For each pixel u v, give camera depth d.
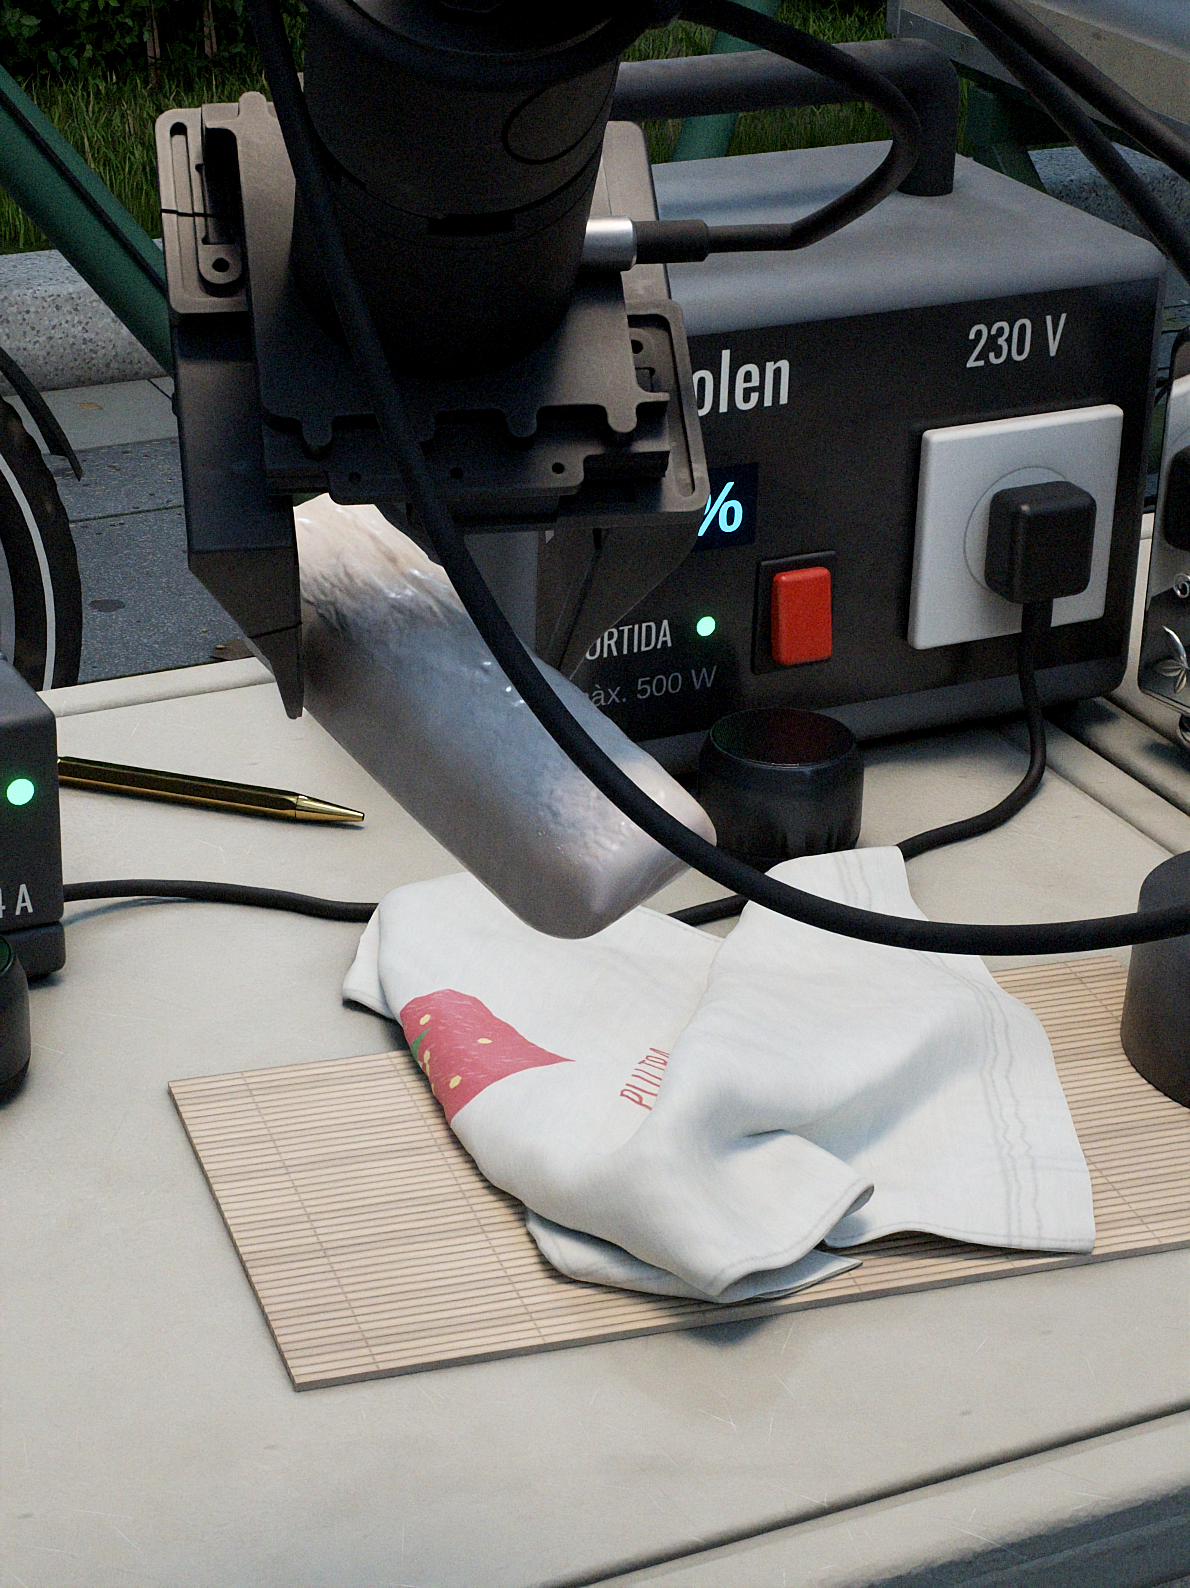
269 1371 0.934
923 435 1.244
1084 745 1.341
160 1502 0.881
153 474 3.685
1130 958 1.102
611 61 0.591
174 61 4.724
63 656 2.544
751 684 1.257
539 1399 0.926
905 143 0.640
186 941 1.158
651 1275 0.962
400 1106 1.058
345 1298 0.962
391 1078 1.073
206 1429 0.910
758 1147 1.003
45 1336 0.946
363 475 0.672
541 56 0.586
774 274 1.218
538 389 0.679
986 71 3.058
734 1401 0.928
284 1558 0.862
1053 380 1.264
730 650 1.247
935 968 1.118
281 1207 1.004
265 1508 0.880
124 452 3.744
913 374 1.235
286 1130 1.043
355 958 1.150
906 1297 0.976
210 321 0.701
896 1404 0.929
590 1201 0.967
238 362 0.701
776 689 1.263
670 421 0.702
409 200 0.625
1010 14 0.595
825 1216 0.978
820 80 1.274
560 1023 1.075
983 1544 0.880
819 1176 0.988
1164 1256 0.999
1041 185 3.073
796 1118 1.007
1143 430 1.292
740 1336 0.956
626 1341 0.952
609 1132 1.010
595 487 0.693
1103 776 1.299
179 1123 1.051
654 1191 0.955
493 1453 0.904
